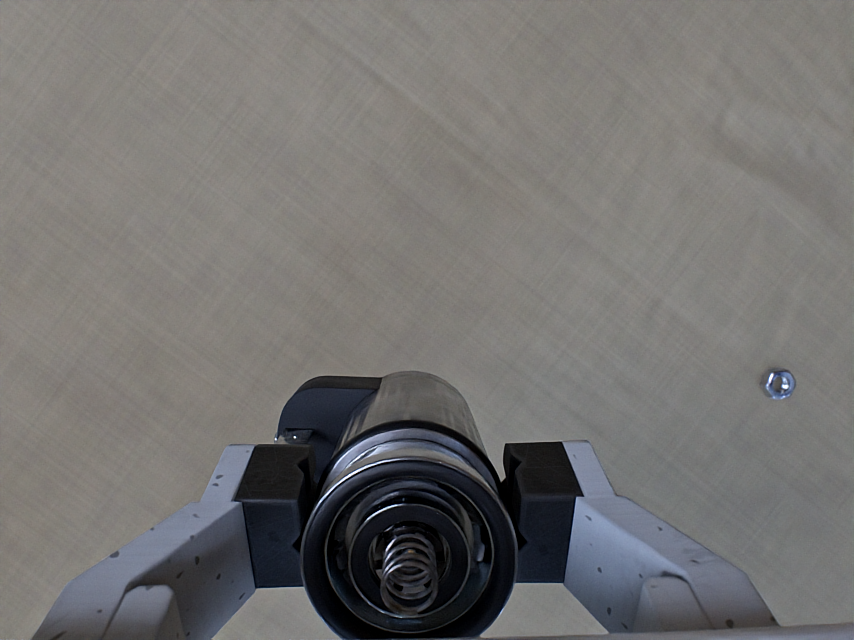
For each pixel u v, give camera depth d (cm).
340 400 13.3
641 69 34.2
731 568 7.5
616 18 33.9
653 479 36.4
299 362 35.0
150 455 35.1
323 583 8.6
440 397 12.4
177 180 33.8
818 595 37.5
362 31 33.5
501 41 33.8
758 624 6.7
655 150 34.7
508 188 34.5
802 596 37.4
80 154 33.5
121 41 33.0
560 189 34.7
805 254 35.5
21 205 33.6
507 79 34.0
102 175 33.6
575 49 34.0
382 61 33.7
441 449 9.6
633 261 35.2
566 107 34.3
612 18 33.9
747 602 7.0
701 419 36.2
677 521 36.7
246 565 9.2
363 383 13.8
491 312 35.1
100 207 33.8
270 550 9.2
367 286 34.7
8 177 33.4
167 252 34.1
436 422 10.4
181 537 8.0
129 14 32.9
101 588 7.1
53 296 34.1
